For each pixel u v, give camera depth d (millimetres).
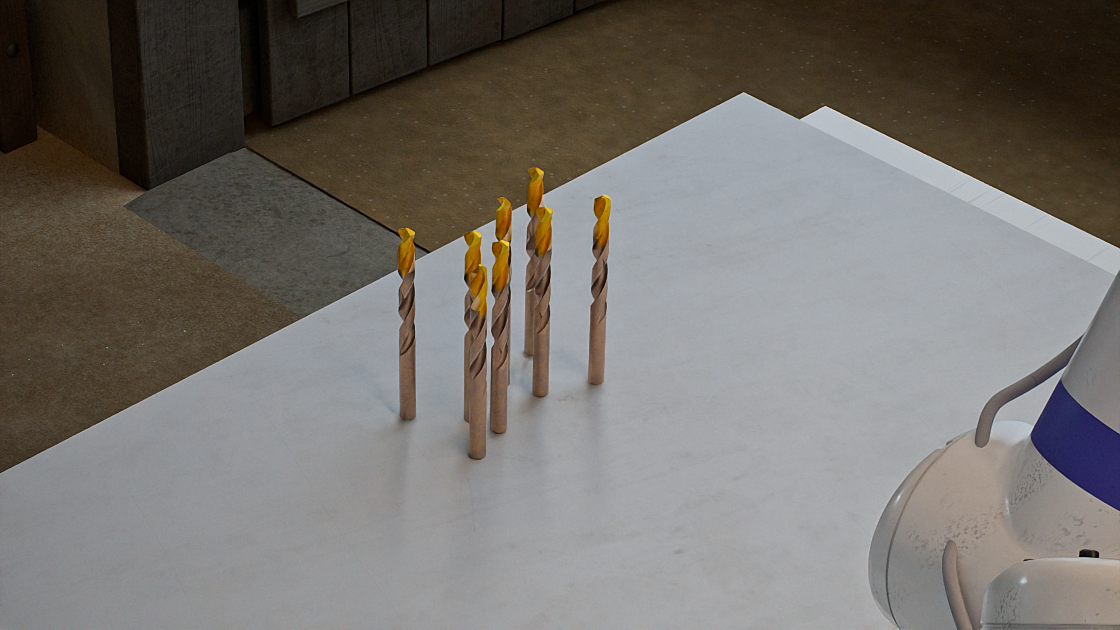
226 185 3403
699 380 1755
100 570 1594
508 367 1736
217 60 3385
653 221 1902
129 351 3128
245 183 3408
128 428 1702
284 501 1648
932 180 1958
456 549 1615
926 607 1137
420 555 1610
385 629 1558
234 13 3373
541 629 1561
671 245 1878
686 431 1711
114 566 1597
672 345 1785
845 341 1792
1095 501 1091
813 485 1671
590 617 1570
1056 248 1886
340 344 1778
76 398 3055
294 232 3322
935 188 1944
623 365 1766
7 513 1633
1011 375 1766
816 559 1615
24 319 3174
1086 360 1103
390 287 1831
